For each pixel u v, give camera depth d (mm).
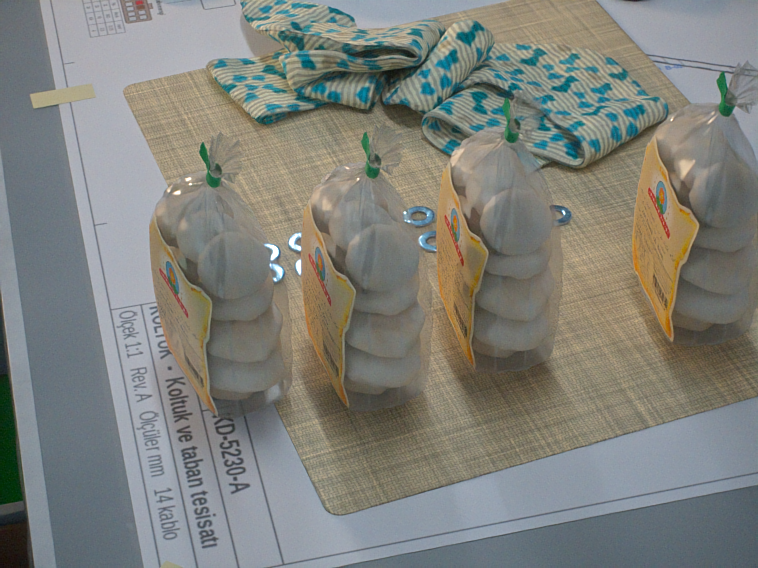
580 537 972
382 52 1284
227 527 985
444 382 1066
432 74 1267
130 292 1142
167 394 1069
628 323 1101
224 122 1281
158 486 1011
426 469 1012
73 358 1097
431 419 1042
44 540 983
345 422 1043
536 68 1312
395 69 1326
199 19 1392
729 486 996
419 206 1195
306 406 1054
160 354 1096
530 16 1376
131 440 1040
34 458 1032
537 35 1355
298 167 1237
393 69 1326
